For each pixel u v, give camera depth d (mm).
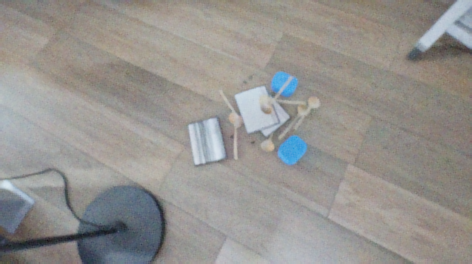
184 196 867
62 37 1122
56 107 1013
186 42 1065
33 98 1034
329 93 946
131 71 1040
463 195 804
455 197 804
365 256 771
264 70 996
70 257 832
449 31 787
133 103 993
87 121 983
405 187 824
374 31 1015
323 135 898
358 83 950
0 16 1188
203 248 812
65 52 1095
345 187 837
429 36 845
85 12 1157
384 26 1019
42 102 1025
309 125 913
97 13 1150
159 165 907
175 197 868
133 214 836
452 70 938
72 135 969
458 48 964
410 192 818
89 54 1082
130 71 1040
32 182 923
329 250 783
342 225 802
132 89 1013
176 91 996
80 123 983
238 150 903
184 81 1007
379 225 795
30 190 913
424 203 805
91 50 1088
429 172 833
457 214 788
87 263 803
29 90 1048
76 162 934
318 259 778
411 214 798
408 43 986
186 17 1106
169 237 830
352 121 906
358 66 971
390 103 916
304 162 873
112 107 996
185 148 920
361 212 810
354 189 833
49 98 1029
